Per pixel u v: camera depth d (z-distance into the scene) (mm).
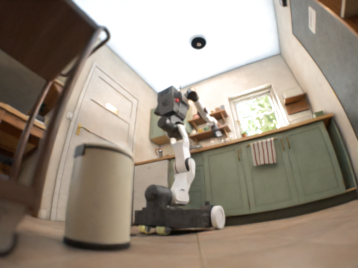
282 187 1394
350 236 232
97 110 2077
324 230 387
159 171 2139
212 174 1826
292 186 1340
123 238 489
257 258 304
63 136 1549
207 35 2400
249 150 1719
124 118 2501
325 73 1280
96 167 527
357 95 853
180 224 1012
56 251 310
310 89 1816
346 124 1119
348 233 258
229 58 2795
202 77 3225
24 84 2951
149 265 317
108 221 469
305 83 1929
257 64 2769
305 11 1140
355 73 799
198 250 490
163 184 2029
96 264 280
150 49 2623
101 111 2136
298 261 217
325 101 1469
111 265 290
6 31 397
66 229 438
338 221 439
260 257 307
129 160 634
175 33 2372
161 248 535
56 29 456
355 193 1007
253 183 1559
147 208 1087
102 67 2295
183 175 1498
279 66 2517
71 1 401
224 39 2453
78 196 476
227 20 2149
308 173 1307
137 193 2171
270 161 1491
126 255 399
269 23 2110
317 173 1258
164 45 2565
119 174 564
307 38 1372
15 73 2621
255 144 1644
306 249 269
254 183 1554
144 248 525
